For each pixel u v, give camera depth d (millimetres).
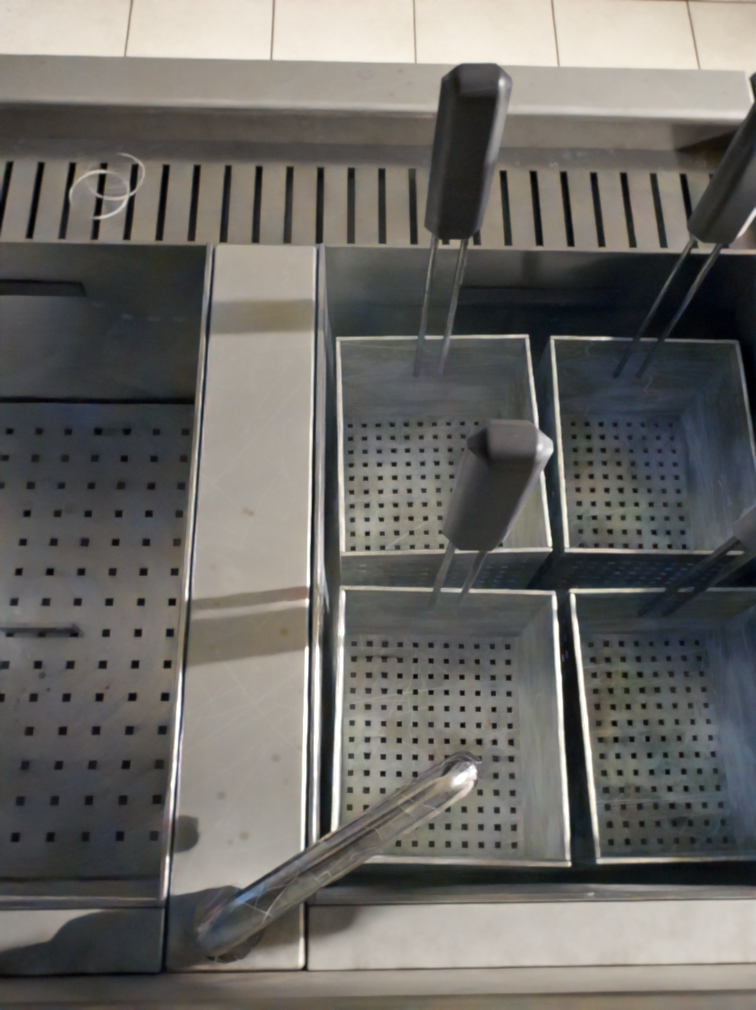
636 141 664
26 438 773
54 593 724
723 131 655
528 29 1853
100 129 647
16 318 665
